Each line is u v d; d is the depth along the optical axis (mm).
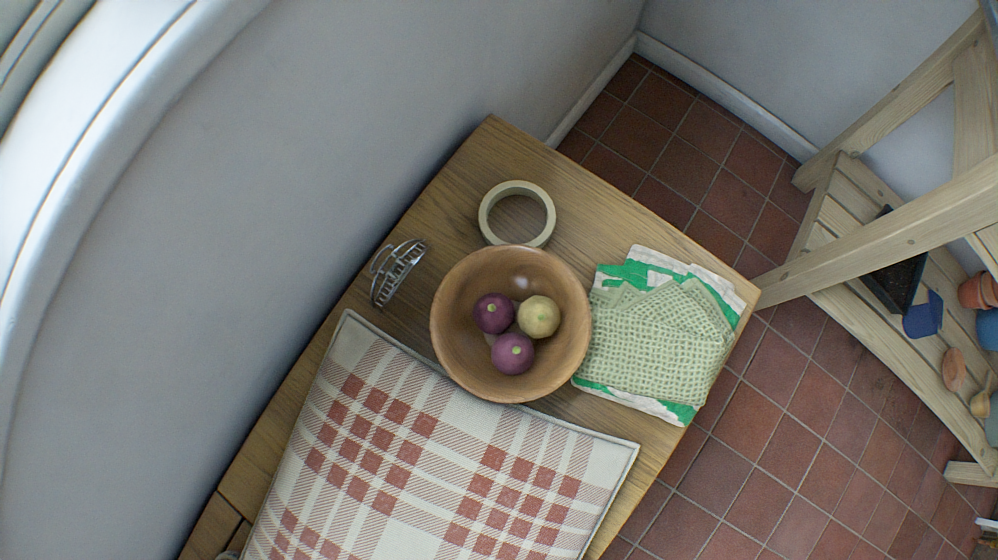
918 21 514
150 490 368
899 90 621
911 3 495
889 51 628
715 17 884
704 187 1058
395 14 326
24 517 178
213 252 311
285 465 412
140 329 271
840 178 829
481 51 493
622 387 464
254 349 448
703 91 1109
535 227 549
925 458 912
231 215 307
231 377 431
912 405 942
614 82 1119
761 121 1058
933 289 779
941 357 747
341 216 461
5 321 132
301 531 373
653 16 1001
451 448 406
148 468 351
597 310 477
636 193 1053
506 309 476
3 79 133
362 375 433
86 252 194
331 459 392
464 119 579
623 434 500
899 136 775
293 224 391
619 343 468
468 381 448
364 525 373
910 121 718
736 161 1075
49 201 144
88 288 206
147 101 164
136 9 169
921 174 799
